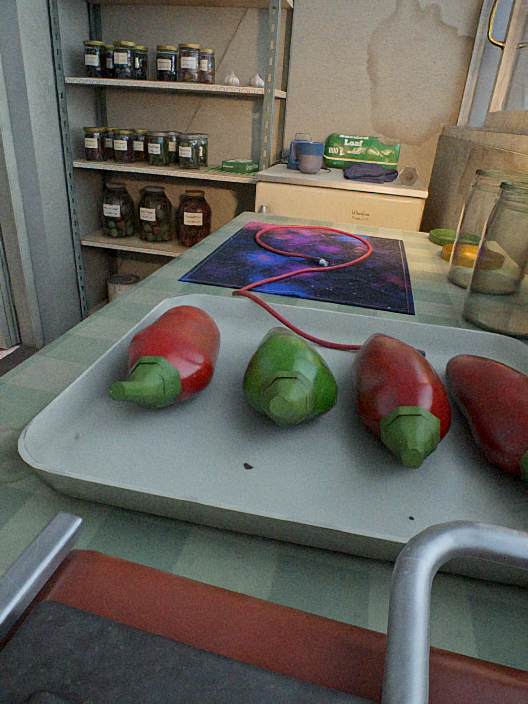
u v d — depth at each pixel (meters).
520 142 0.806
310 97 1.893
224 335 0.386
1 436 0.258
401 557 0.097
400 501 0.231
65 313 2.125
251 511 0.192
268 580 0.190
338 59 1.812
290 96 1.908
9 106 1.697
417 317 0.459
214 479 0.236
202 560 0.196
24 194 1.841
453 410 0.308
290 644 0.094
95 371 0.288
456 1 1.649
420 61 1.755
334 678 0.089
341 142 1.770
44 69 1.724
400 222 1.472
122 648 0.084
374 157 1.768
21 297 1.998
